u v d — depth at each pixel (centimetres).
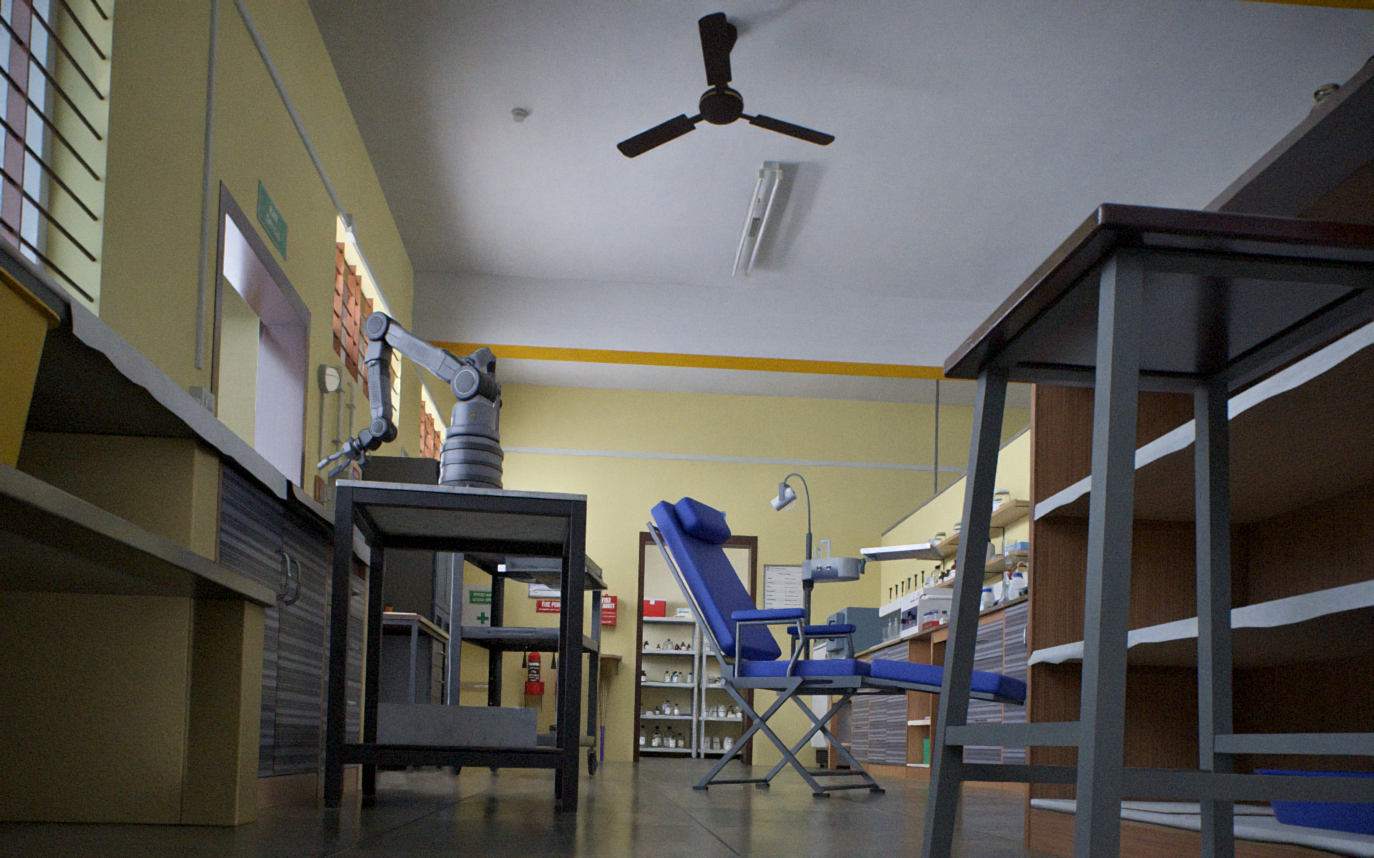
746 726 934.4
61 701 179.8
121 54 284.7
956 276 696.1
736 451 940.7
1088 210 607.1
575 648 238.5
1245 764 184.3
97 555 140.2
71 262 276.4
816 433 945.7
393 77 502.5
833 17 452.9
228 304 615.5
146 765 180.3
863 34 463.1
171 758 180.6
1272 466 148.4
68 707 179.8
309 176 462.5
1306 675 169.2
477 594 905.9
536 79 501.0
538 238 659.6
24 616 179.9
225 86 360.6
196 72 335.6
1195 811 145.2
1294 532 173.2
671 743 1266.5
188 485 182.4
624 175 583.6
